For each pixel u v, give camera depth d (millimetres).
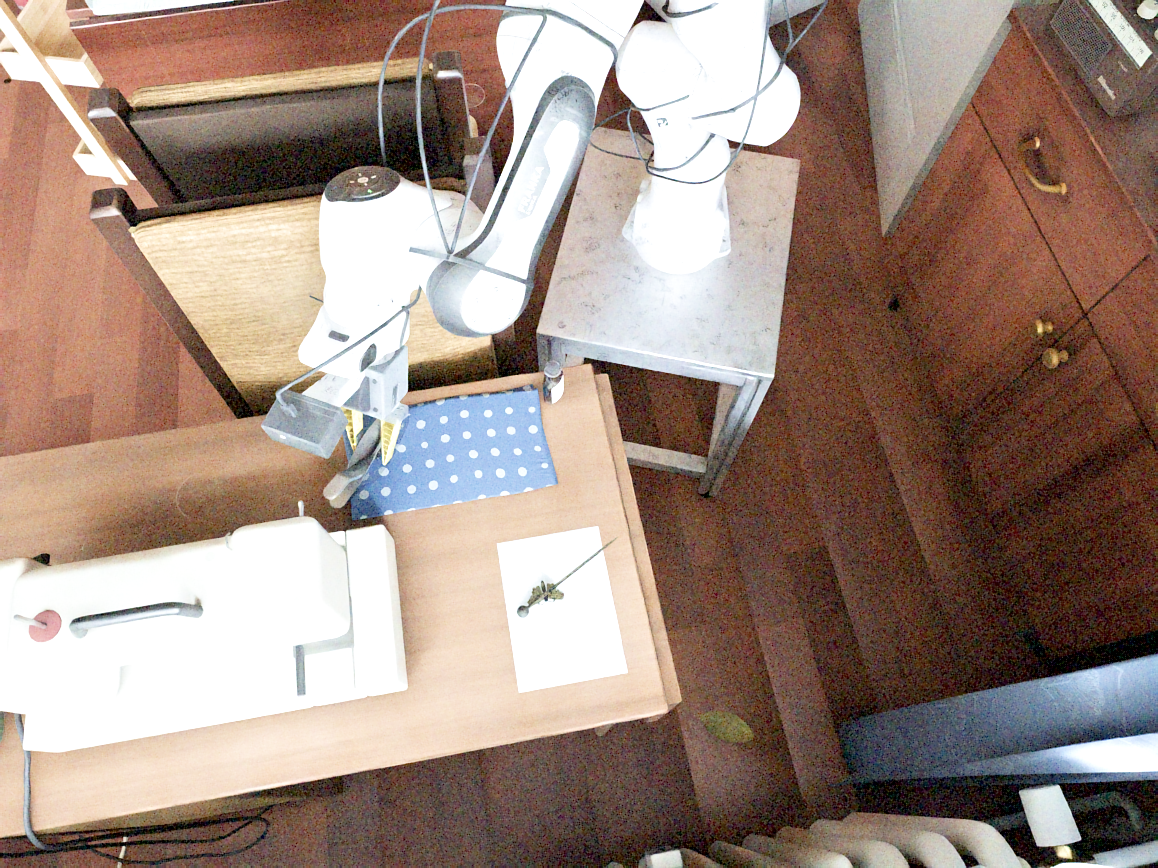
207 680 826
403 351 881
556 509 980
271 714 878
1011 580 1692
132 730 807
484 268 721
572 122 695
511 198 704
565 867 1465
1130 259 1139
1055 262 1293
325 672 830
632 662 903
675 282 1320
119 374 1902
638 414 1858
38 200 2128
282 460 1007
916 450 1820
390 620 853
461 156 858
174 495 987
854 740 1442
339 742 866
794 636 1643
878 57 2201
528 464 1003
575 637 914
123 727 806
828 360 1919
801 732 1564
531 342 1940
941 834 976
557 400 1043
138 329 1956
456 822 1497
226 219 843
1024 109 1304
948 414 1687
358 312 787
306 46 1475
